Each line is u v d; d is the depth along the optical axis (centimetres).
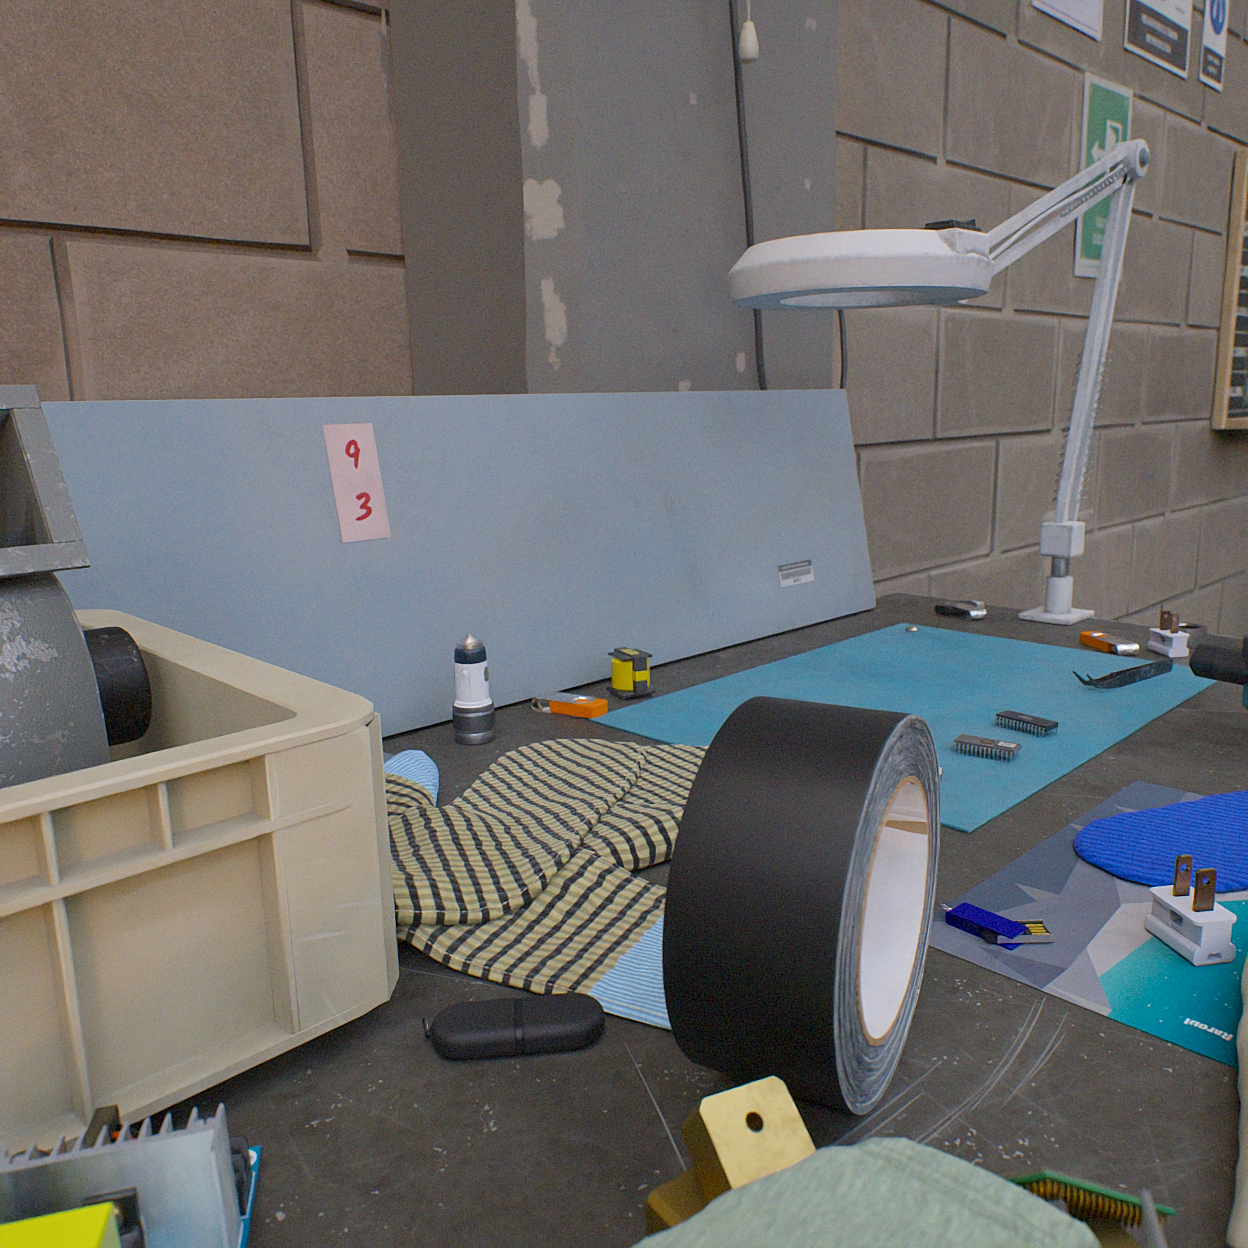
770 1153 24.8
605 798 53.5
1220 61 215.9
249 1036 33.5
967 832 51.6
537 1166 29.8
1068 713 69.7
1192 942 39.4
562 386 82.9
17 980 28.7
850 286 63.4
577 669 78.7
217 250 82.9
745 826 28.7
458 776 61.1
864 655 86.4
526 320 82.1
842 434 103.2
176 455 59.7
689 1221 22.4
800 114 96.5
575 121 78.9
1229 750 62.5
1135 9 186.2
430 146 87.6
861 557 104.1
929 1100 32.2
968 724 67.9
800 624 97.0
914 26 142.0
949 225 64.0
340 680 65.7
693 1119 25.3
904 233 63.3
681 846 29.2
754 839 28.4
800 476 98.3
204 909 32.2
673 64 84.9
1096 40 178.4
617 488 82.5
